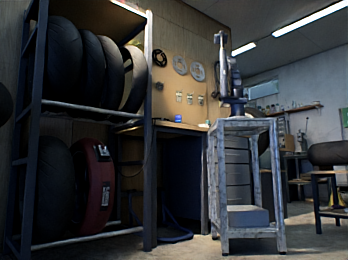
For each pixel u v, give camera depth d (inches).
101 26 78.16
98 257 60.38
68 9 69.94
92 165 56.92
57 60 54.08
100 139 85.56
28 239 48.11
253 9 127.97
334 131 163.61
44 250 66.62
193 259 58.04
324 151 78.01
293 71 188.13
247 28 144.69
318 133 170.89
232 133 80.22
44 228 50.19
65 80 55.69
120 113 67.21
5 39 71.27
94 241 74.97
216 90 124.72
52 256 61.59
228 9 127.70
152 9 108.03
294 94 185.95
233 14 131.77
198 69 120.98
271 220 99.74
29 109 54.87
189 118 112.92
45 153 52.19
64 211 51.02
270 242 71.23
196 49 122.96
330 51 169.86
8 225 64.47
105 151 58.22
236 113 72.08
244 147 98.32
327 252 61.68
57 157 52.39
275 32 146.54
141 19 74.92
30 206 49.02
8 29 72.07
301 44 163.82
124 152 90.75
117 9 70.24
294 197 172.61
